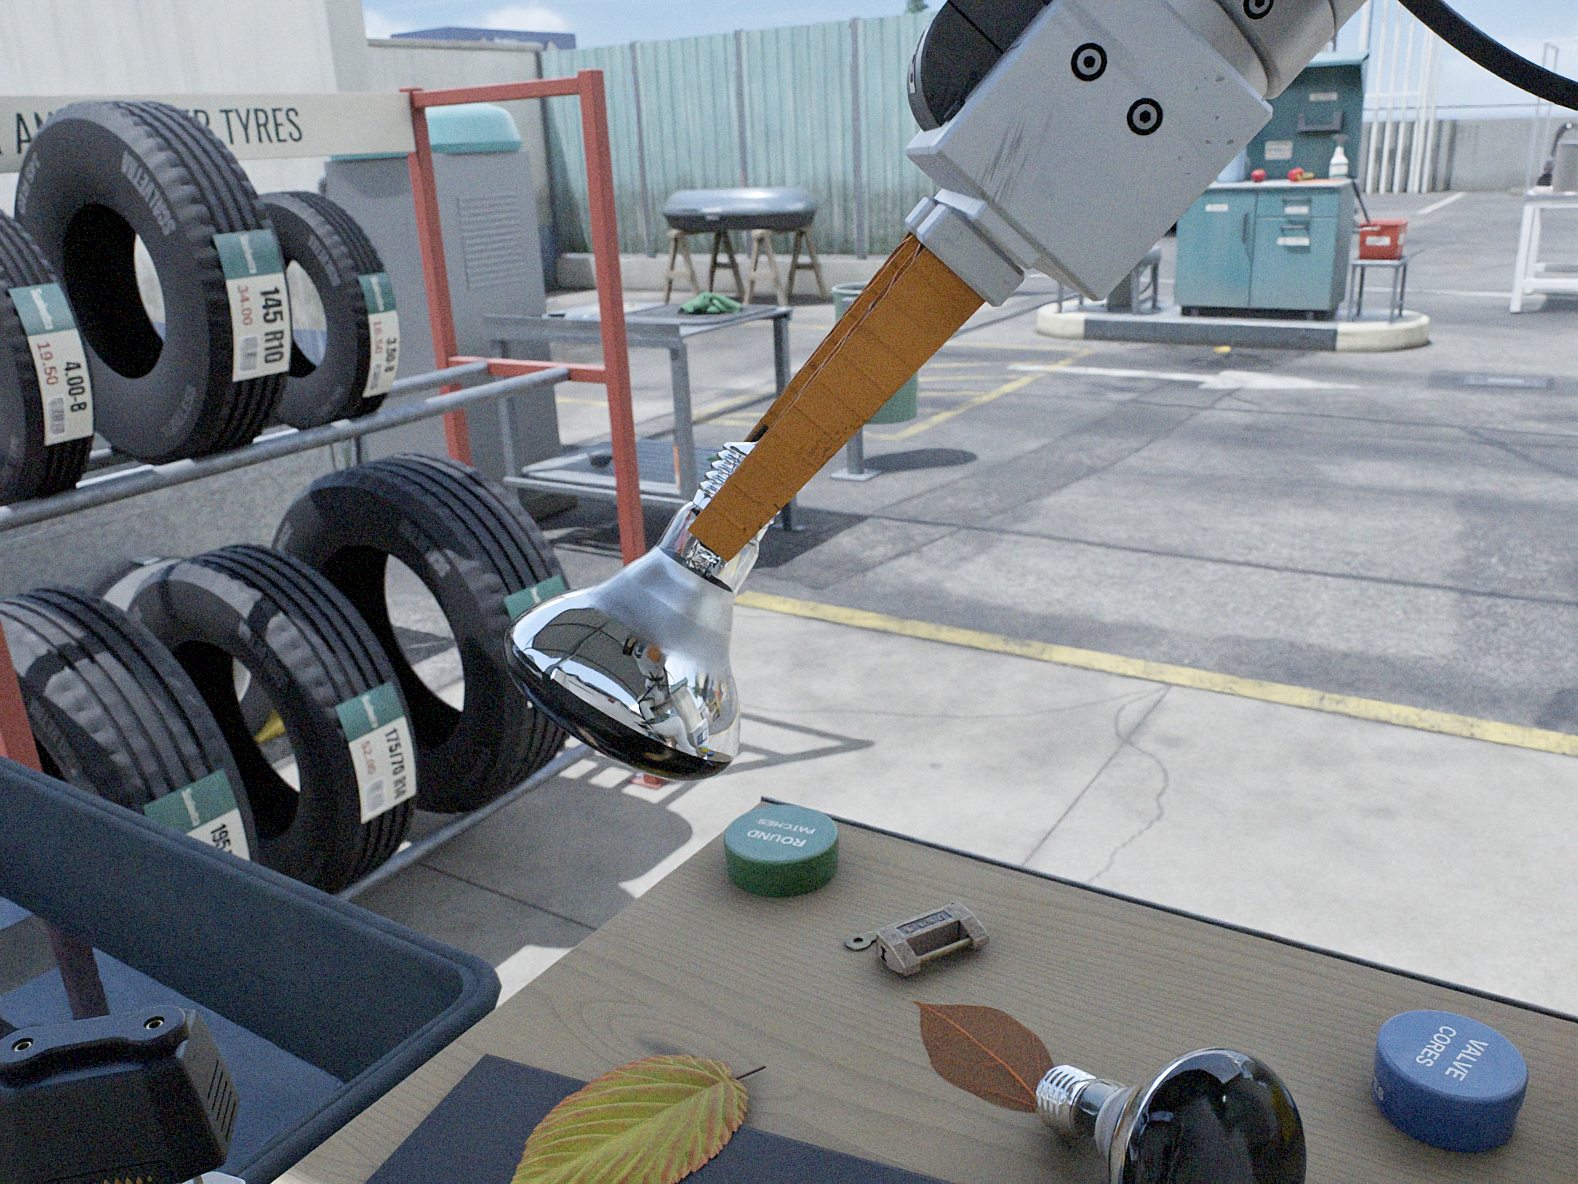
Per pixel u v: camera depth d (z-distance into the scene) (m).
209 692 2.336
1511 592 3.541
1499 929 2.084
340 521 2.256
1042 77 0.289
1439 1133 0.491
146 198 1.673
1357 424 5.539
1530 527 4.082
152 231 1.692
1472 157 21.124
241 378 1.748
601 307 2.362
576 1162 0.500
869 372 0.347
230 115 2.150
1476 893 2.184
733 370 7.574
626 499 2.479
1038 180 0.296
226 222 1.684
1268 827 2.425
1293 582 3.700
